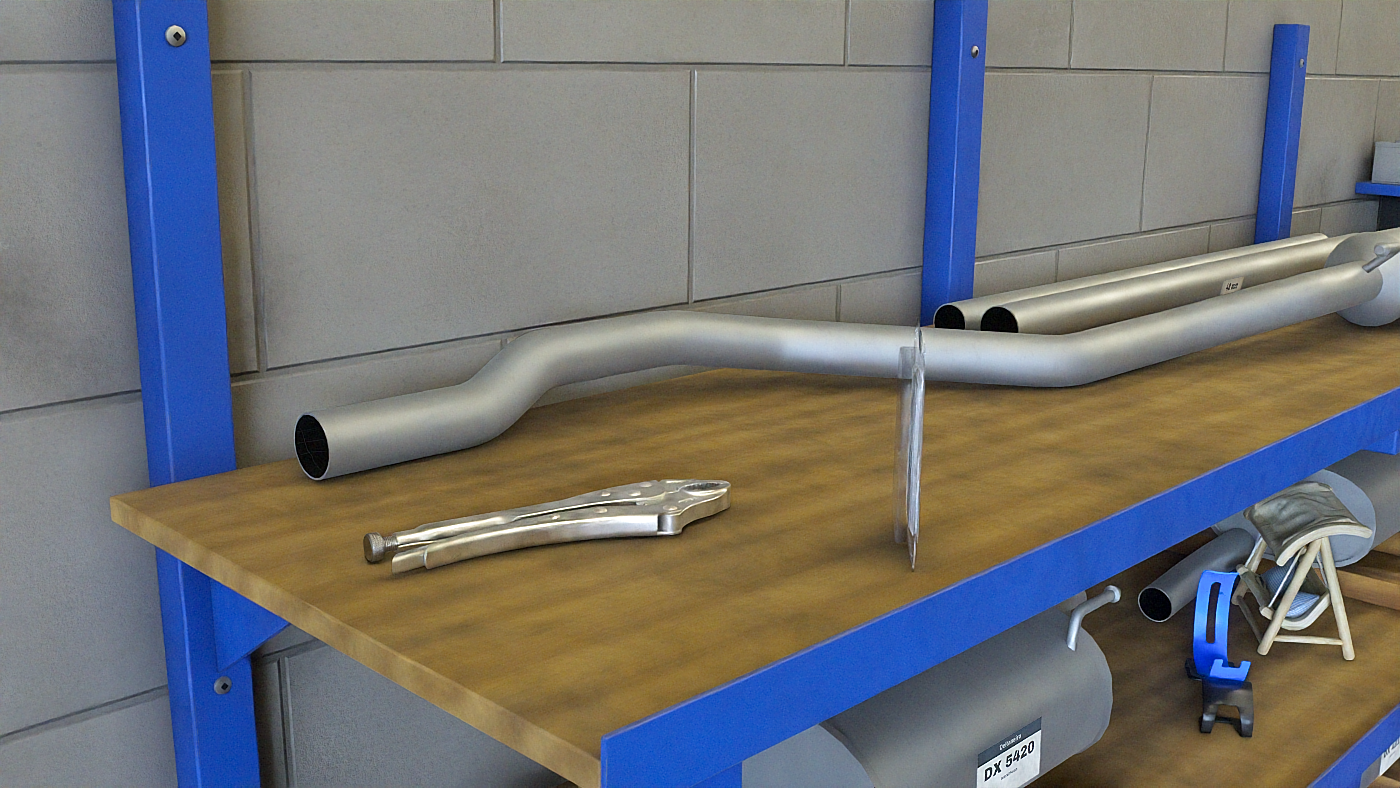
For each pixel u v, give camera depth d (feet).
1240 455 3.442
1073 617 3.858
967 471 3.285
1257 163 7.247
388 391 3.660
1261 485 3.386
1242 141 7.072
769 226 4.610
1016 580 2.604
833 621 2.394
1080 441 3.558
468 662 2.214
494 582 2.556
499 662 2.216
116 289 3.095
